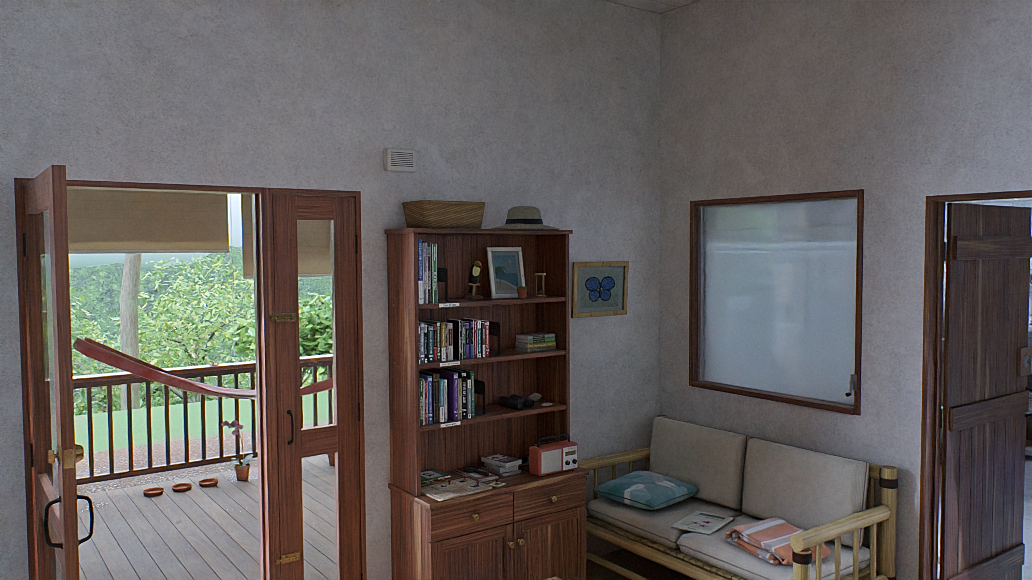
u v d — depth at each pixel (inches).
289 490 144.71
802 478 155.09
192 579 176.58
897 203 147.71
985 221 152.27
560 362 168.44
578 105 180.21
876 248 151.31
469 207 152.17
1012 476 162.95
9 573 120.12
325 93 145.85
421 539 146.47
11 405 119.47
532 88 172.66
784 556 138.83
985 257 151.31
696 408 188.83
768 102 169.71
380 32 151.66
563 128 177.97
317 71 144.82
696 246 188.18
